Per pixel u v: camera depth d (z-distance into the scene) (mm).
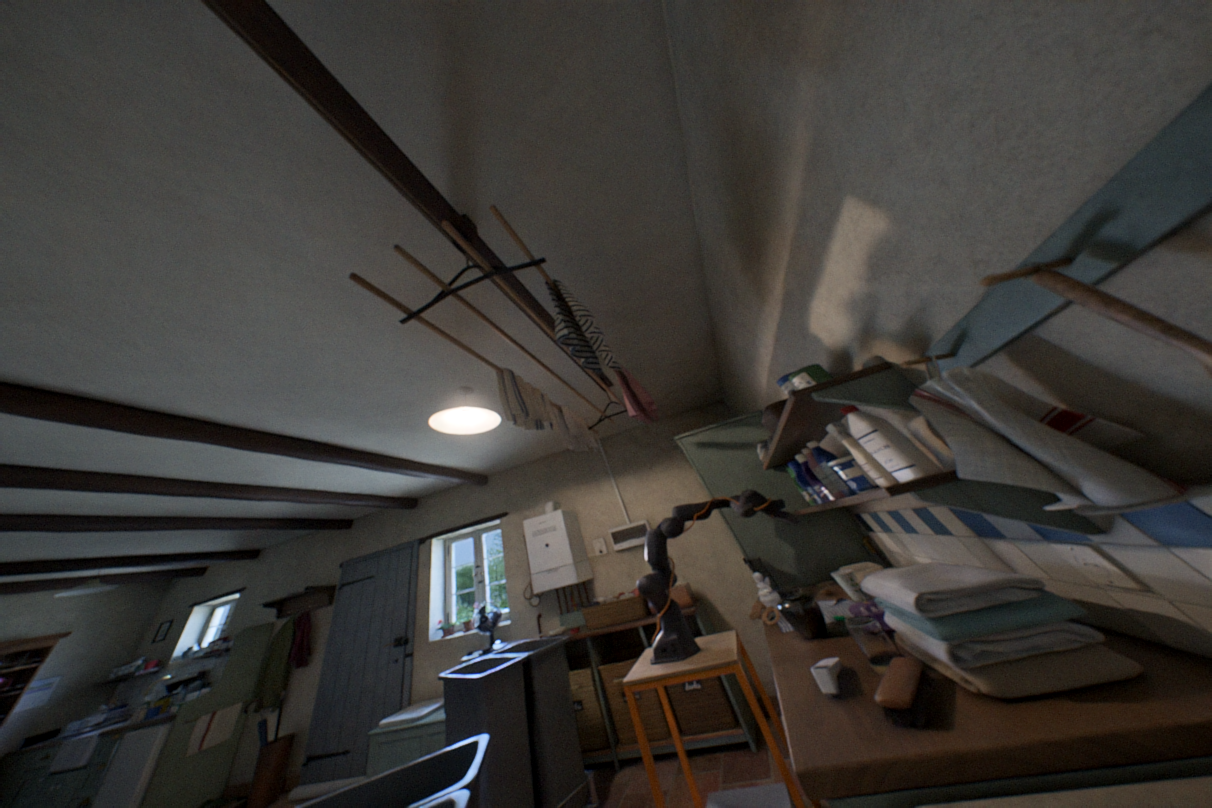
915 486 599
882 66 438
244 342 1344
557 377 1366
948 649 532
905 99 434
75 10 609
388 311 1371
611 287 1541
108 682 3600
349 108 699
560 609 2555
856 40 449
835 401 749
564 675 1724
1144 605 503
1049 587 661
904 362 572
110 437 1669
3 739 3079
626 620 2165
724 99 765
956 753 416
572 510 3056
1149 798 341
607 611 2224
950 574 646
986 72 353
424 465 2892
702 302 1795
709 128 885
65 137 744
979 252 453
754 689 2003
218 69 708
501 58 791
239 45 686
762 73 624
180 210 910
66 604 3692
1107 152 309
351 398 1839
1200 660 462
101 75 680
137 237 942
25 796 2754
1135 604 515
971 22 343
